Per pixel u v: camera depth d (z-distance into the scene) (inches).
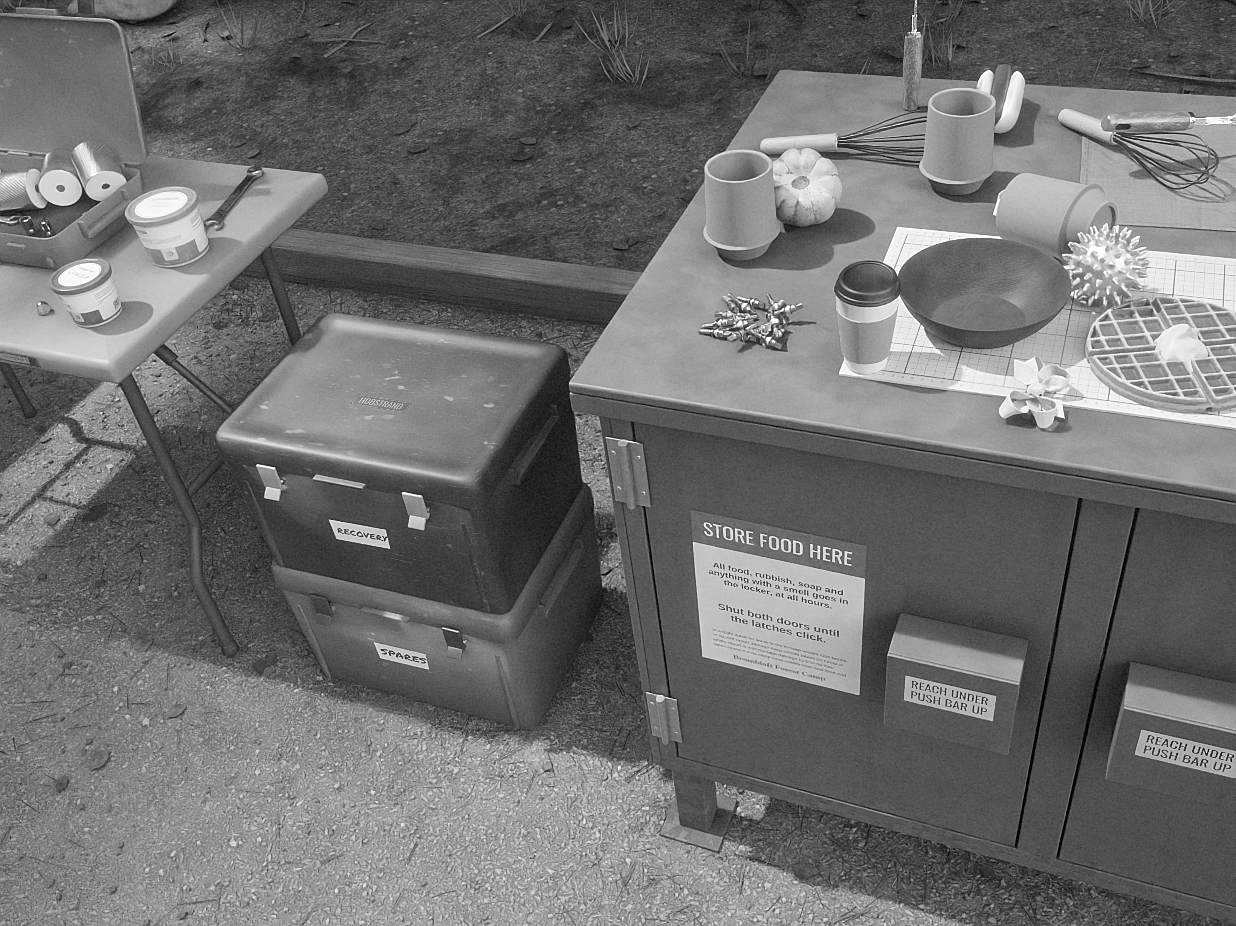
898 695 55.31
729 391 50.35
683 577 59.76
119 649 94.62
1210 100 64.67
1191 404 45.81
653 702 67.59
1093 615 51.23
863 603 56.10
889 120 66.85
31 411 119.04
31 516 107.70
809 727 63.92
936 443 46.66
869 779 64.94
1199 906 61.37
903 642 54.23
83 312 73.61
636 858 76.31
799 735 64.71
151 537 104.12
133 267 79.56
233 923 75.90
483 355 78.38
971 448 46.21
